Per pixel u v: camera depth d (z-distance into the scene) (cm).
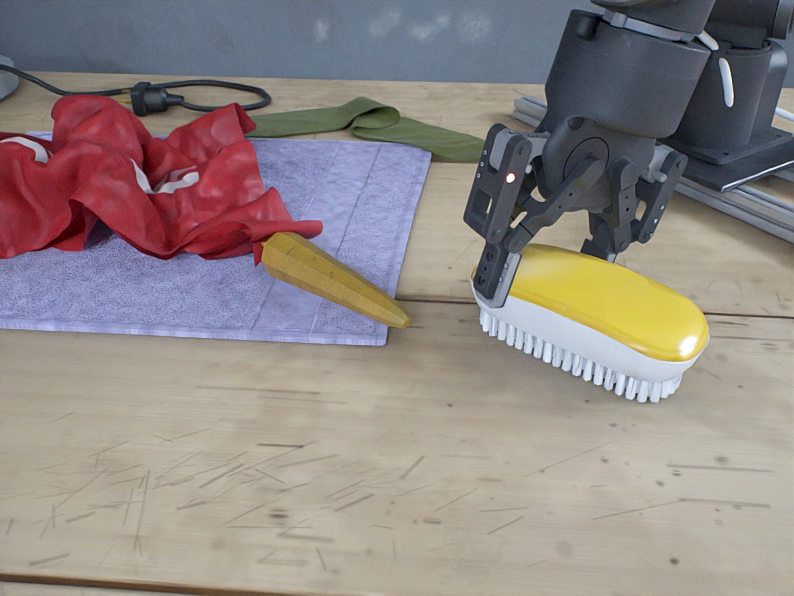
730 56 60.8
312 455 39.8
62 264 55.2
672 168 45.6
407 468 39.0
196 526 36.1
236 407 43.0
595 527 35.9
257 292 51.9
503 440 40.6
